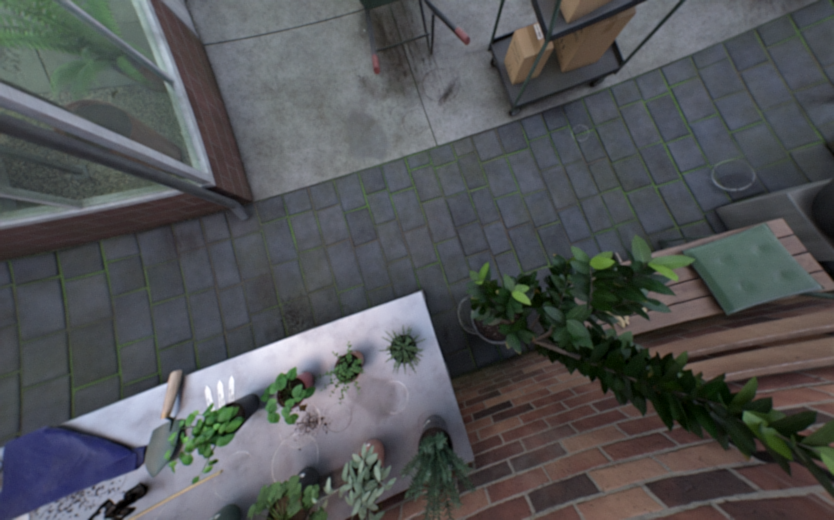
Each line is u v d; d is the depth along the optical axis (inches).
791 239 57.59
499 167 79.09
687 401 25.49
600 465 33.83
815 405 37.14
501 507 32.44
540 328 72.03
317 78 83.44
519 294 34.21
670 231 76.10
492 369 67.66
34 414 70.31
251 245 75.73
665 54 83.62
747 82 81.99
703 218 76.51
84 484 38.28
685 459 32.61
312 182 78.46
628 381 29.77
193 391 39.92
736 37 84.09
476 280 36.96
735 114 80.71
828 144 78.64
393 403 39.38
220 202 67.39
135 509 36.82
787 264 54.82
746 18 84.51
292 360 40.35
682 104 81.40
